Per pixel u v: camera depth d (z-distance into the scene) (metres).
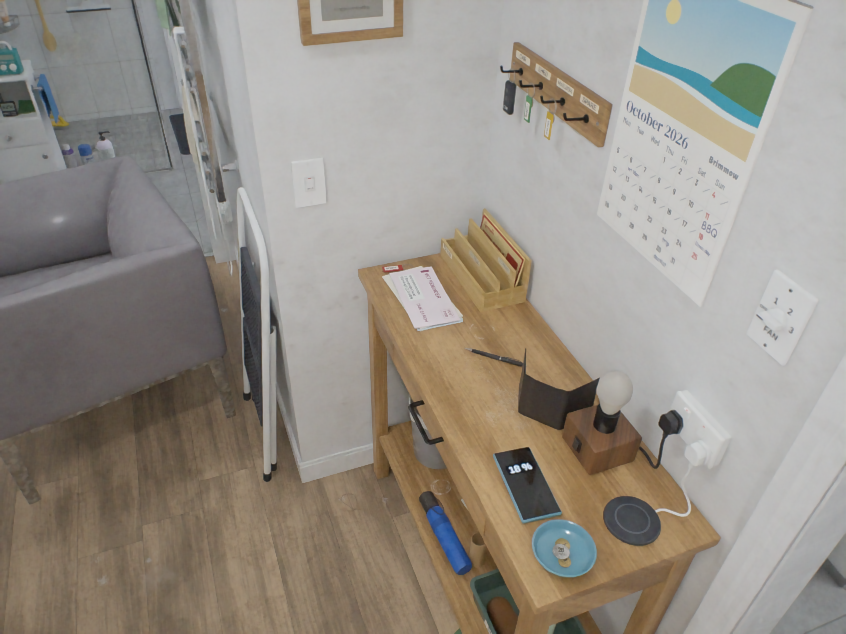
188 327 2.031
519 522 1.140
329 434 2.077
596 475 1.219
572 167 1.320
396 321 1.544
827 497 0.905
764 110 0.861
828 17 0.759
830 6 0.754
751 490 1.041
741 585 1.090
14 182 2.158
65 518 2.039
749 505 1.052
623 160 1.155
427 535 1.787
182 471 2.183
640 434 1.296
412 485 1.909
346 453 2.152
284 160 1.473
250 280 1.879
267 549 1.974
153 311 1.930
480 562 1.706
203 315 2.038
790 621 1.842
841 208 0.795
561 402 1.252
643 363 1.237
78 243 2.232
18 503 2.076
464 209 1.734
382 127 1.509
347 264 1.706
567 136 1.313
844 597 1.899
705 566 1.192
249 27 1.282
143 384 2.057
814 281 0.852
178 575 1.905
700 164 0.987
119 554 1.951
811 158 0.818
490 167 1.667
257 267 2.117
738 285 0.975
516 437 1.284
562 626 1.601
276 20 1.292
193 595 1.860
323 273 1.696
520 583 1.070
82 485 2.132
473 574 1.703
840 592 1.911
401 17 1.353
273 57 1.332
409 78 1.462
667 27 0.991
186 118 2.167
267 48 1.317
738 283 0.974
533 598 1.036
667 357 1.167
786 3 0.799
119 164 2.296
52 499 2.090
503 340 1.501
